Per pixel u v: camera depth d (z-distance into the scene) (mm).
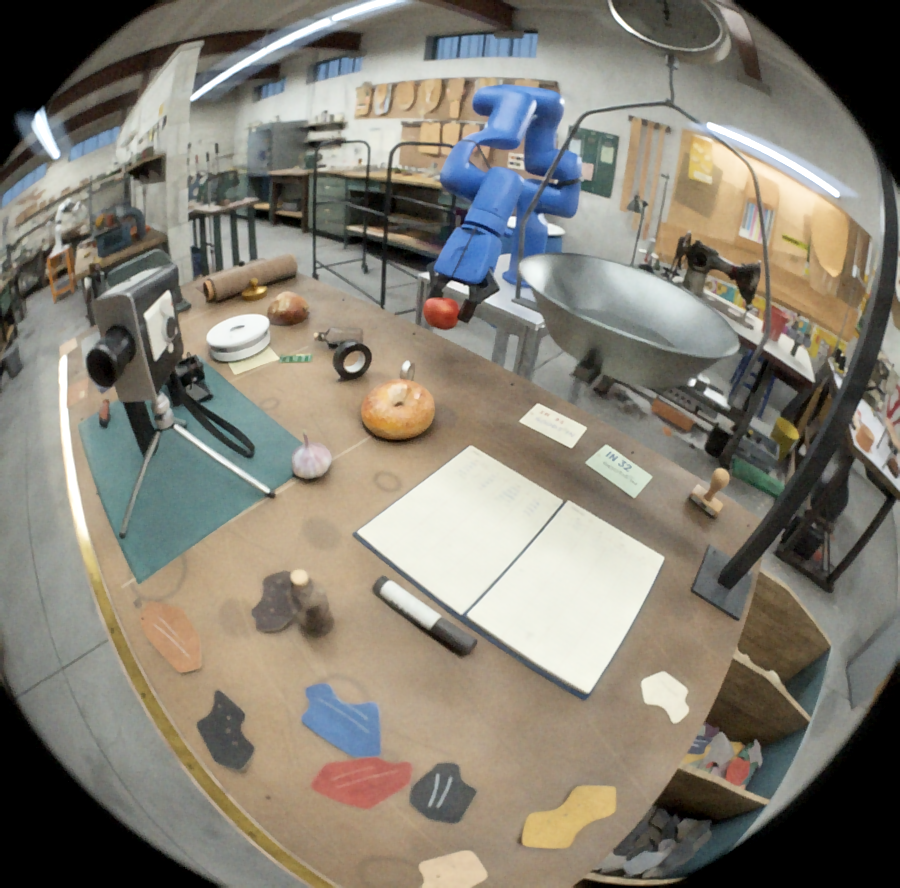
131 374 362
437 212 4149
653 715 333
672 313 495
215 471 566
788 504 357
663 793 378
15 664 532
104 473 520
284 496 550
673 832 302
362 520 535
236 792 228
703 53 191
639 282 520
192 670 332
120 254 1656
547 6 1962
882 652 549
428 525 529
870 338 216
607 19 1802
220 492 537
